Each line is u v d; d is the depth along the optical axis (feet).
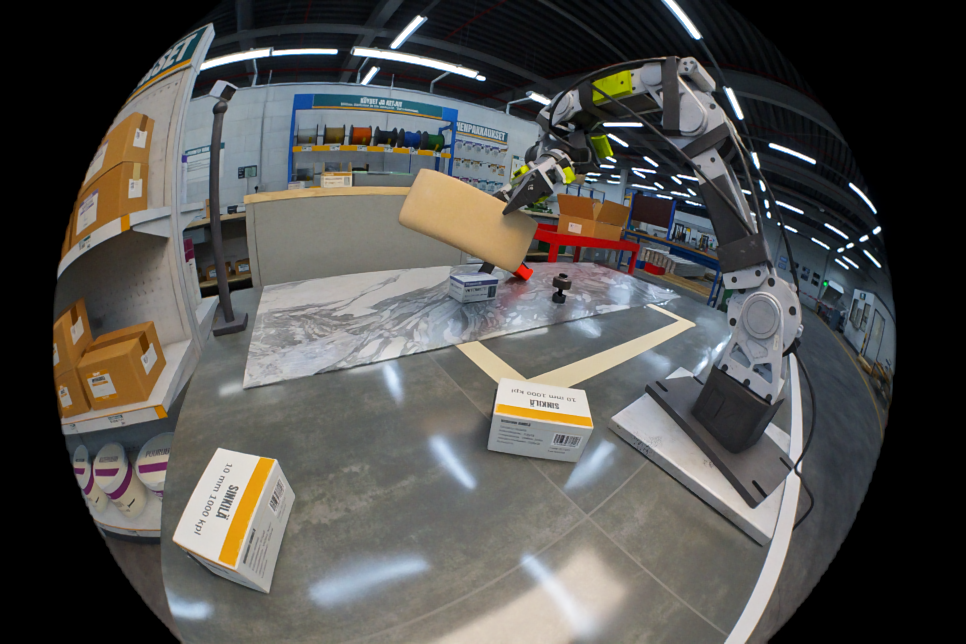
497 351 1.390
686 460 0.742
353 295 1.872
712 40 6.937
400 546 0.539
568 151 1.306
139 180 1.034
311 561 0.457
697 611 0.338
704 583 0.402
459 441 0.861
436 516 0.624
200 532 0.310
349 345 1.285
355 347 1.275
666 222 13.647
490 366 1.262
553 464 0.802
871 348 9.898
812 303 38.204
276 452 0.703
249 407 0.836
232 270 8.688
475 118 11.305
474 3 11.191
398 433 0.861
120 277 1.438
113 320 1.489
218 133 0.838
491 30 15.163
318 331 1.374
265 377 0.987
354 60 16.894
